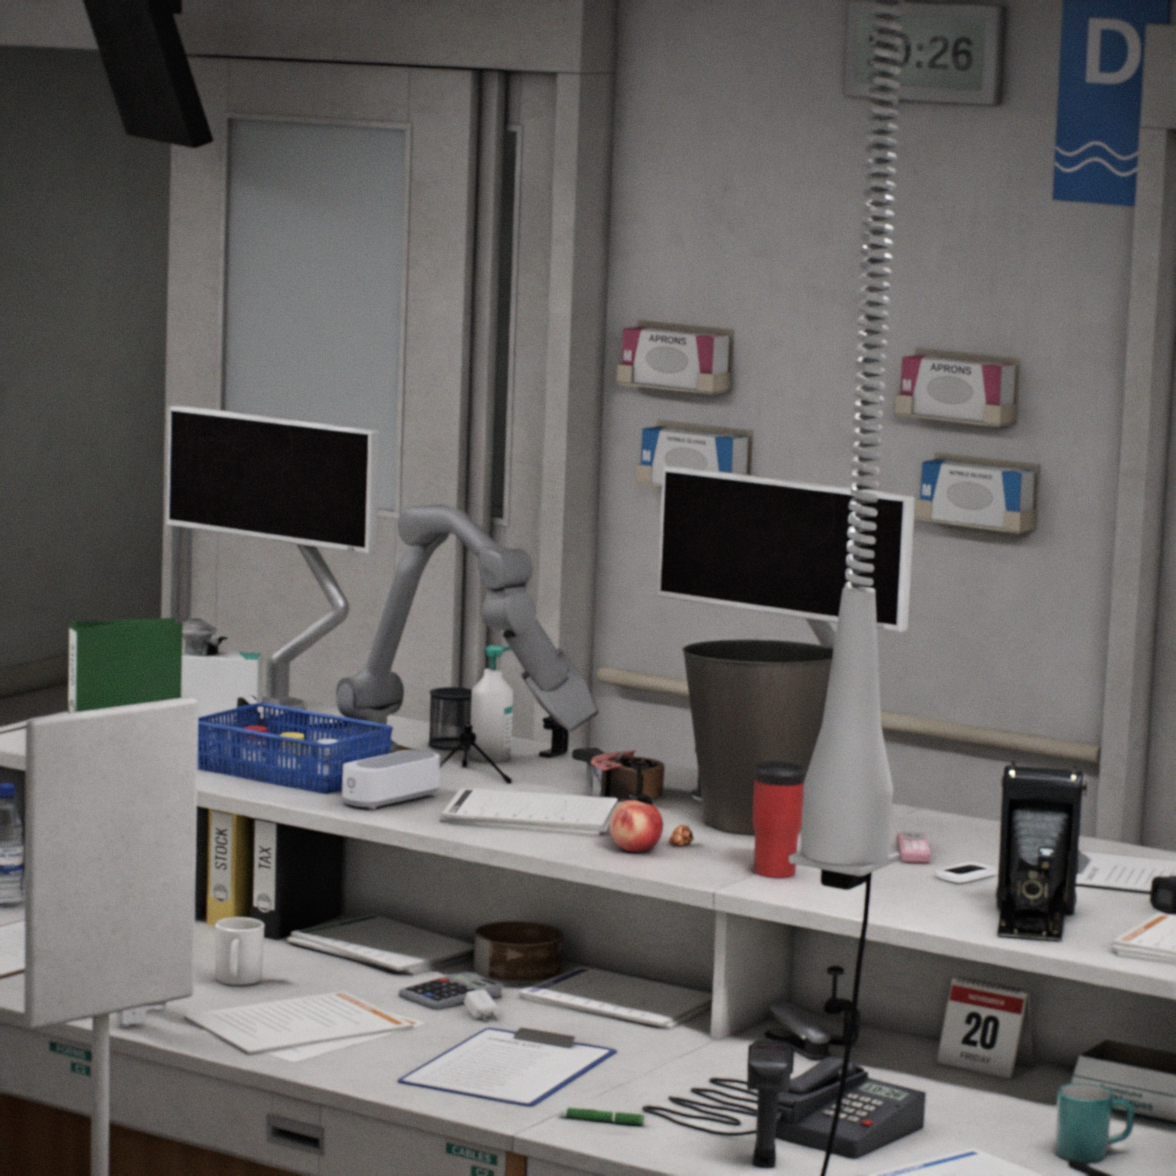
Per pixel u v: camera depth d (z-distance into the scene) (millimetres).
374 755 6027
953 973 5475
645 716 7923
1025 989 5410
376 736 6021
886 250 7441
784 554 5911
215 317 8270
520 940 5867
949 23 7246
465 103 7810
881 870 5554
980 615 7433
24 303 11428
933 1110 5147
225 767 6079
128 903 4384
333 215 8063
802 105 7504
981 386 7276
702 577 6004
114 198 11750
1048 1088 5270
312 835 5981
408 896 6034
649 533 7855
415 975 5748
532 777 6109
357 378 8086
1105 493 7239
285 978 5700
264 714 6213
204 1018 5442
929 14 7268
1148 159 6929
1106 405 7212
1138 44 7061
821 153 7495
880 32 3339
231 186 8213
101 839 4339
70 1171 6225
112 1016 5452
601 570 7937
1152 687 7195
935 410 7341
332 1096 5140
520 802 5844
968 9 7218
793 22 7489
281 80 8077
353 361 8086
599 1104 5121
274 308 8190
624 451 7862
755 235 7609
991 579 7408
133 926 4395
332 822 5773
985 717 7457
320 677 8239
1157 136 6912
